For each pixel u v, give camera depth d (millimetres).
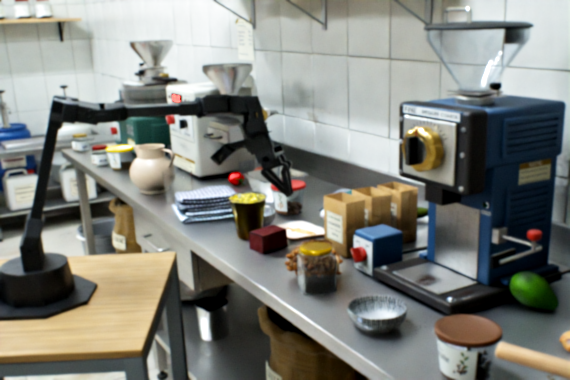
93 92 4690
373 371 1089
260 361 2150
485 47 1575
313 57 2218
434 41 1717
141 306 1275
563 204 1468
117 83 4207
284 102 2440
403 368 1073
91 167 2582
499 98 1331
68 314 1250
